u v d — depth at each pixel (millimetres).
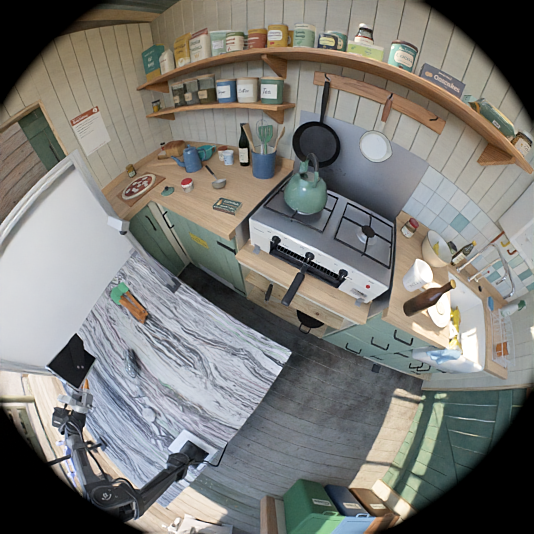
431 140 359
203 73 583
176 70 439
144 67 477
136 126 801
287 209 690
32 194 182
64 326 423
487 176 235
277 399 978
